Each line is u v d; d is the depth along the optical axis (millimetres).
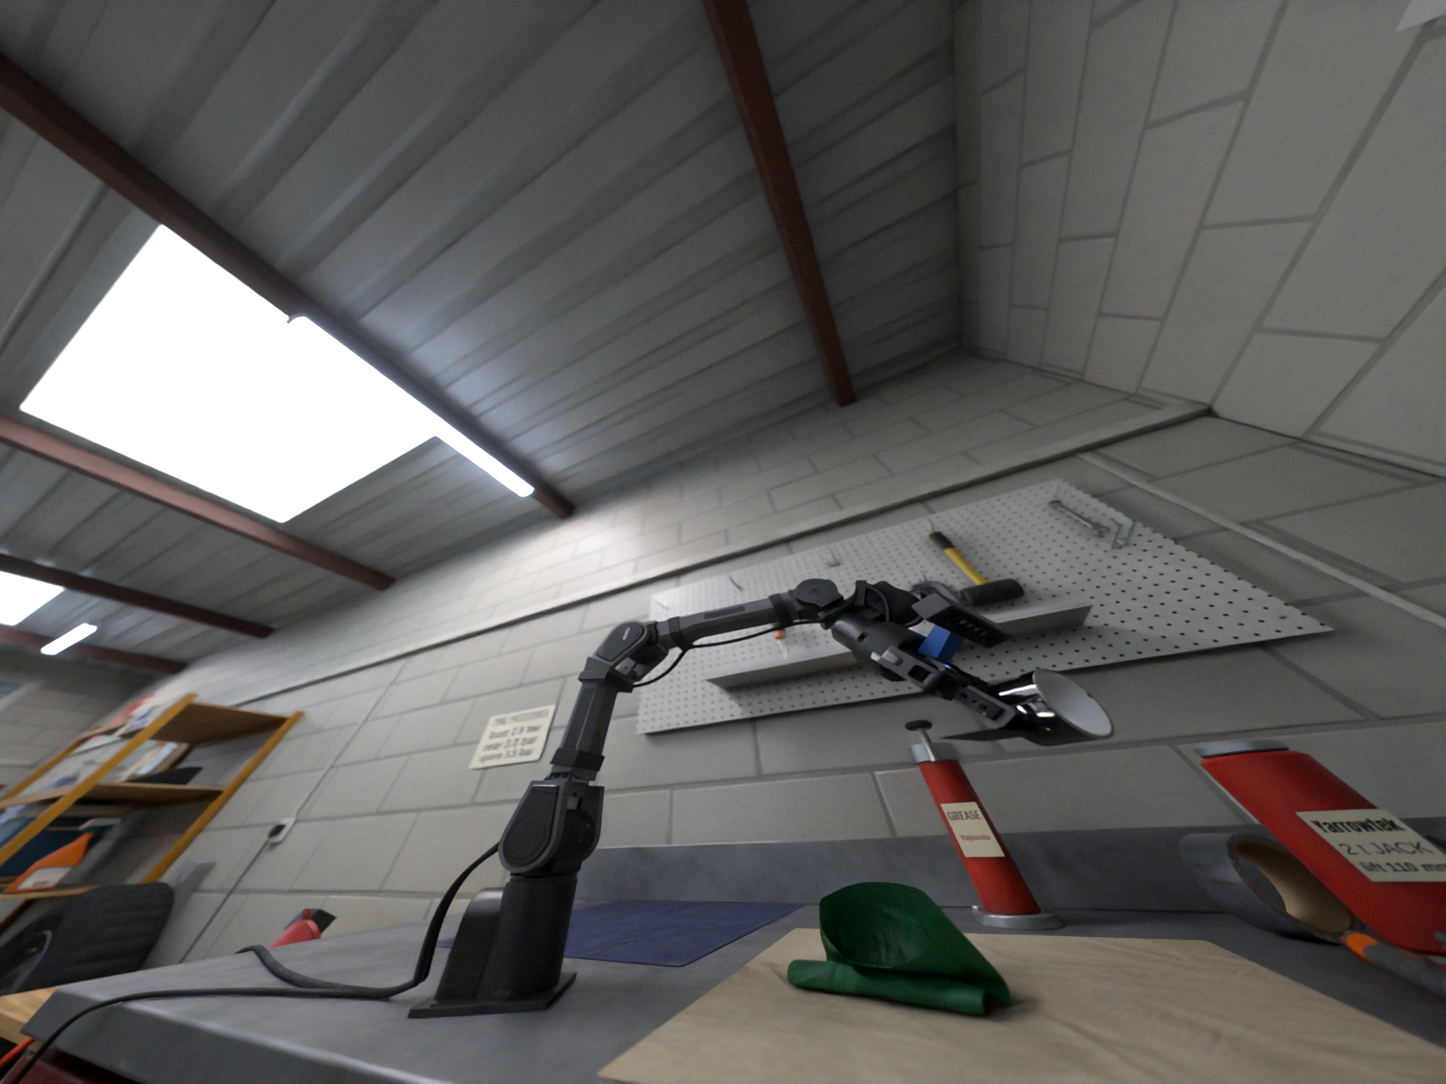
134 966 1055
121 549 2825
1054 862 521
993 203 1258
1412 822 430
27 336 1662
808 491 1491
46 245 1406
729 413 2076
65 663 4314
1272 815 314
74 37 1064
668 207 1385
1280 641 599
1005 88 1040
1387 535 638
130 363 1742
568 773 408
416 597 2630
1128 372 1105
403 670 1874
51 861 1367
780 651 966
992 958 328
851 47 1115
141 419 1966
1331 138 602
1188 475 866
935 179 1351
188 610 3383
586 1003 277
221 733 2152
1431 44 498
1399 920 258
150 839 1720
